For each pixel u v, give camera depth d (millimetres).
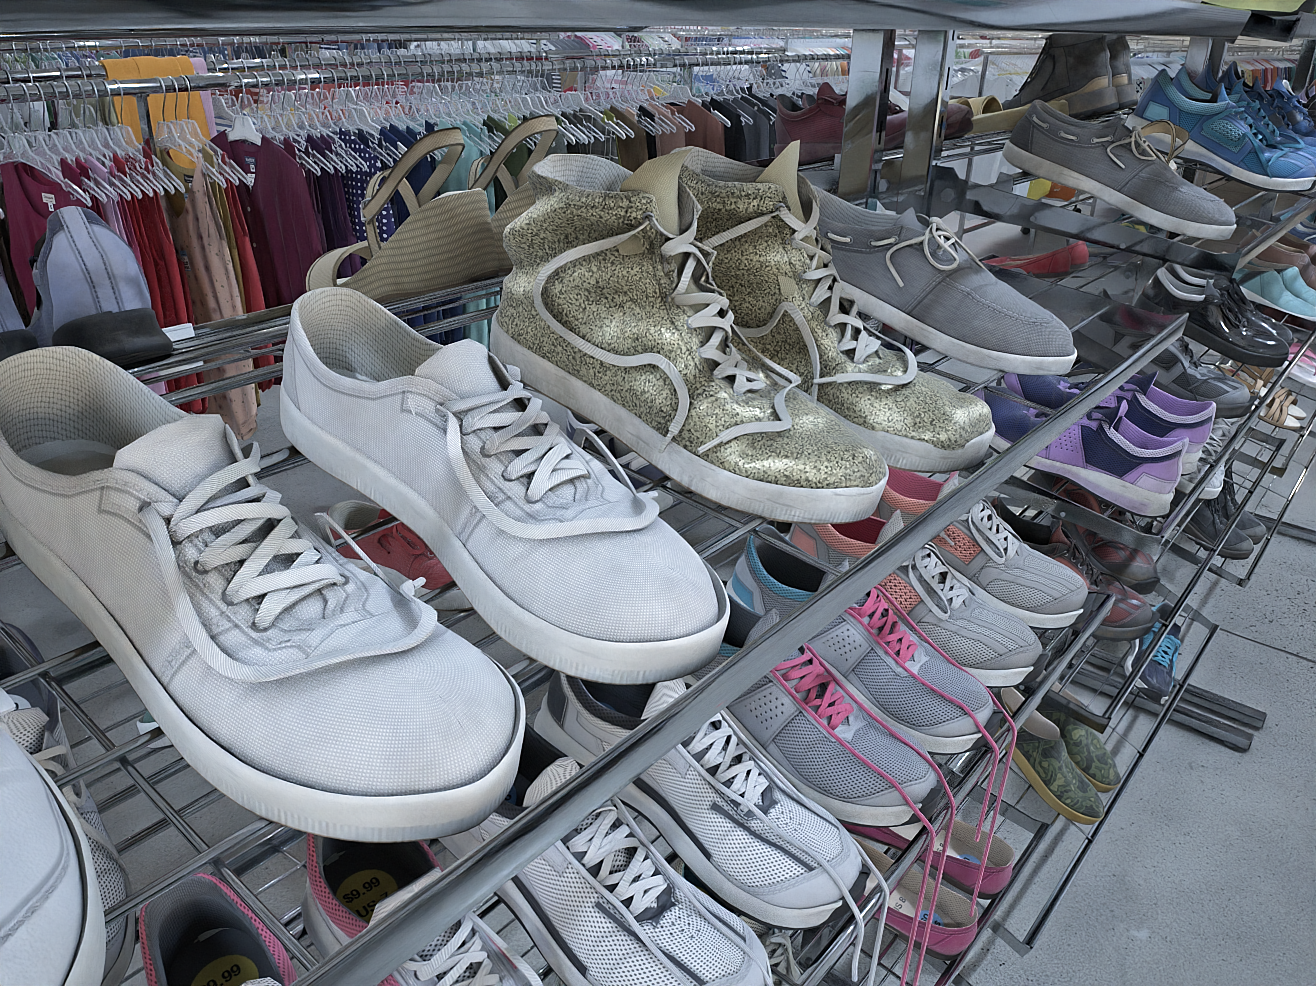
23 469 359
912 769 737
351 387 446
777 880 649
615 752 349
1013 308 748
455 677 333
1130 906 1900
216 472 350
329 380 454
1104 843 2048
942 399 587
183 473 349
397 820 312
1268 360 1667
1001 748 830
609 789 355
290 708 318
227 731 322
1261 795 2183
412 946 294
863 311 791
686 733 388
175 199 2243
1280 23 876
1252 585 3009
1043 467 1196
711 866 675
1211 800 2167
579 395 571
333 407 462
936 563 931
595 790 347
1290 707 2471
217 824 2025
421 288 856
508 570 406
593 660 390
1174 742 2342
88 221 600
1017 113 1591
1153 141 1383
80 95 1974
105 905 613
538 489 416
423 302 788
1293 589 2994
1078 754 1710
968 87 5345
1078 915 1880
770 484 515
